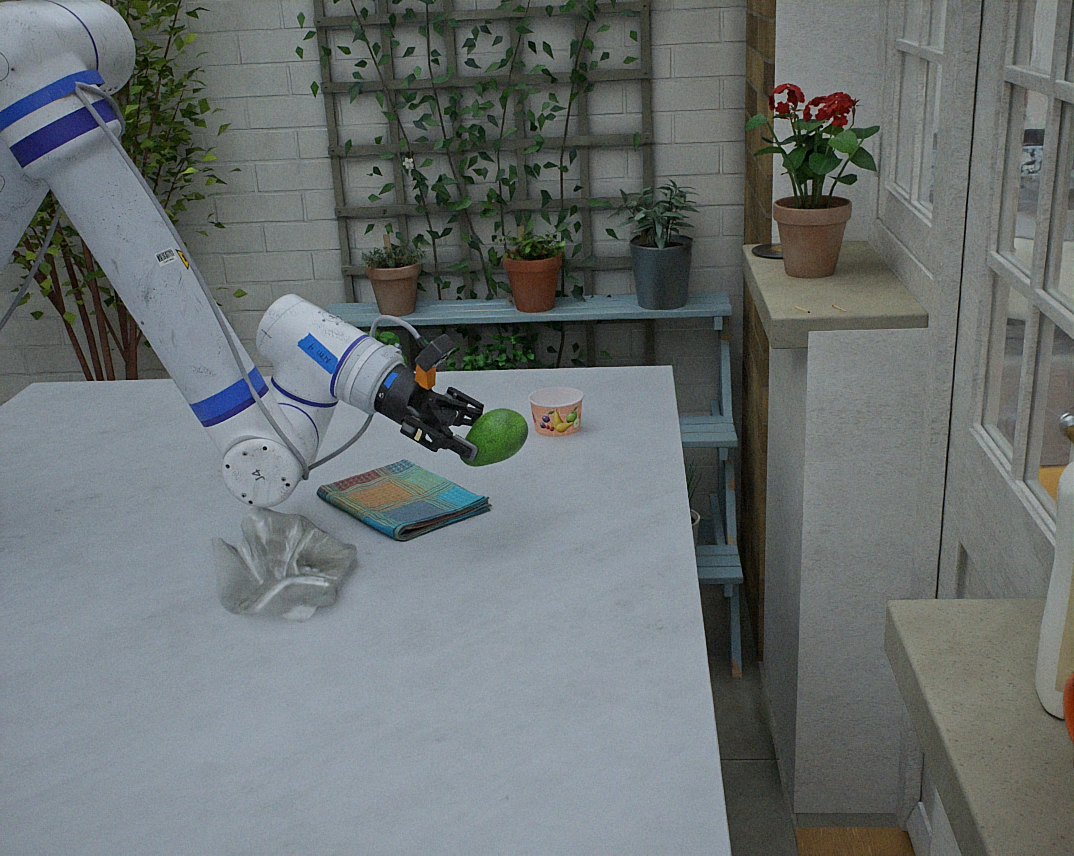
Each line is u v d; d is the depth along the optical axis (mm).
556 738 1286
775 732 2613
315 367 1686
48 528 1840
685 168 2924
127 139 2599
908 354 2013
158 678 1434
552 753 1263
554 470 1953
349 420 2212
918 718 1017
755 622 2909
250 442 1577
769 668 2735
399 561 1683
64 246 2858
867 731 2285
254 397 1572
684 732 1285
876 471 2093
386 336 2877
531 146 2855
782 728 2512
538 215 2986
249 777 1250
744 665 2855
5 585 1673
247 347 3157
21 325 3172
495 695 1367
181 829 1179
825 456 2088
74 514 1884
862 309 2027
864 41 2352
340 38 2861
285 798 1215
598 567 1639
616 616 1516
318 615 1554
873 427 2064
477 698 1363
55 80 1428
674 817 1161
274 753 1286
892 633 1113
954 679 1010
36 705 1393
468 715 1333
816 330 2010
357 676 1417
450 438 1641
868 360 2021
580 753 1260
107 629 1547
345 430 2166
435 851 1133
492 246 3021
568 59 2848
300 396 1710
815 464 2094
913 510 2115
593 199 2886
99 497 1940
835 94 2115
